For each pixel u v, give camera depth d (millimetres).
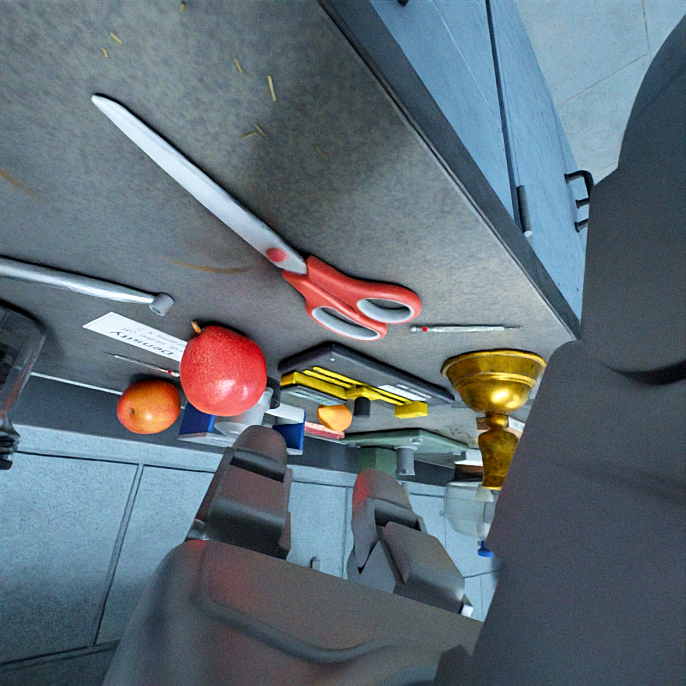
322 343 333
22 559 468
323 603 57
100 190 176
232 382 287
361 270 223
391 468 804
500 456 313
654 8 783
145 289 263
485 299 243
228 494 94
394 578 101
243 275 237
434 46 253
